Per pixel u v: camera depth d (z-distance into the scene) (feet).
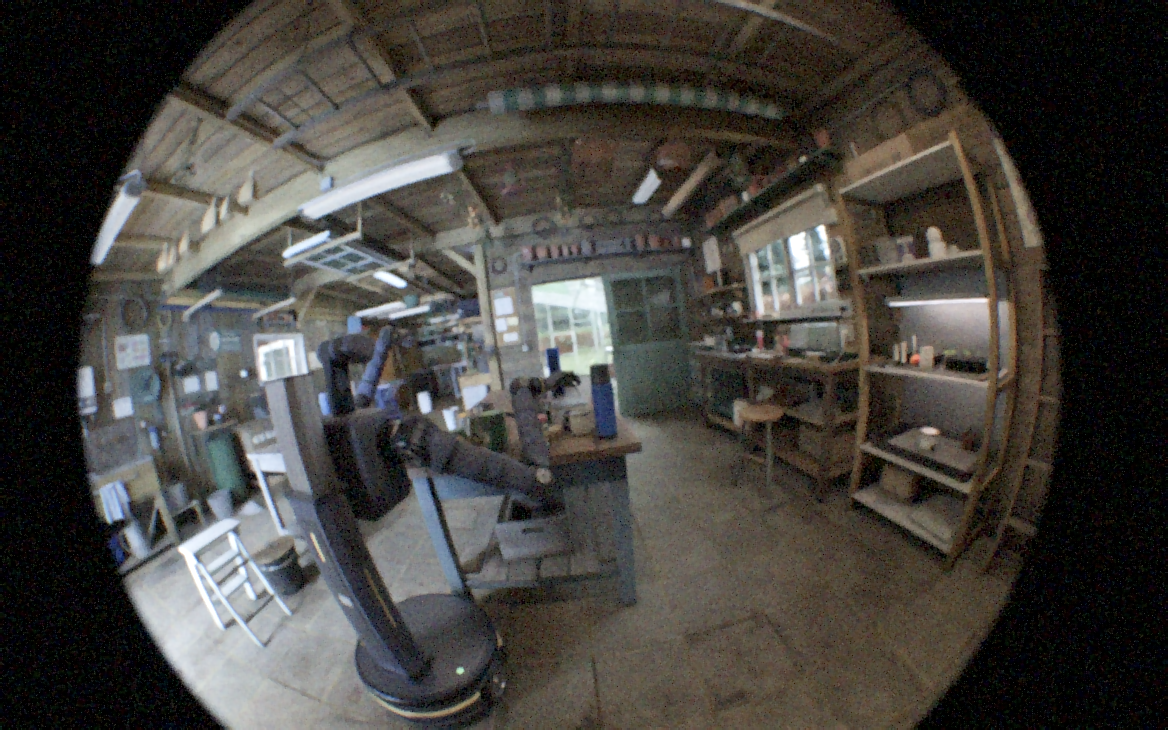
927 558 2.319
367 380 3.649
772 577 3.579
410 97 3.804
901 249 3.327
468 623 2.844
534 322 13.512
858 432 4.200
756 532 4.749
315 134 3.934
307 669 2.203
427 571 4.921
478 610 3.068
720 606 3.379
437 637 2.594
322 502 1.732
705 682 2.277
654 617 3.488
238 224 4.988
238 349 8.954
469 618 2.927
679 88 4.043
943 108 1.411
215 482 6.803
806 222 5.930
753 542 4.513
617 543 3.681
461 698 1.956
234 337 8.725
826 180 4.970
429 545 5.797
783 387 8.508
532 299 13.395
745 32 2.692
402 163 5.129
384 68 2.861
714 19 2.645
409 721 1.734
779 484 6.079
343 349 2.235
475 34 2.927
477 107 4.180
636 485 7.627
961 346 2.621
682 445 9.711
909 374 3.016
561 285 17.851
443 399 28.311
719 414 10.405
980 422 2.251
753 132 5.218
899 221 3.437
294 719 1.334
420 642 2.490
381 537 6.060
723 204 9.072
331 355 2.198
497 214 12.130
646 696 2.281
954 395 2.835
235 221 4.965
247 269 8.705
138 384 3.699
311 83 2.300
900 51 1.444
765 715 1.596
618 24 3.015
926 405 3.499
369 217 9.044
